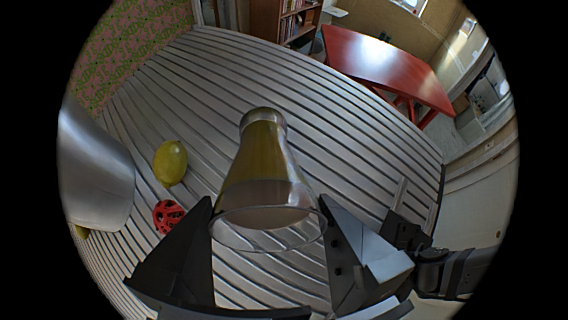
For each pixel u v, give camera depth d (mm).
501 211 210
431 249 179
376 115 420
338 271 84
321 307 229
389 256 63
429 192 346
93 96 274
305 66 466
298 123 381
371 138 396
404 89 771
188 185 303
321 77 462
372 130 398
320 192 325
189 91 395
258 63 459
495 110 932
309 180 333
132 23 264
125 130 330
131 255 211
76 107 95
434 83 908
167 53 471
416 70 917
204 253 87
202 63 444
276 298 234
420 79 871
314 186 329
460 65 899
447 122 1814
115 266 177
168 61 451
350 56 814
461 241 430
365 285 57
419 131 424
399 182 343
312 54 1890
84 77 183
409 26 1599
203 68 451
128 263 199
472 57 643
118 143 258
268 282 247
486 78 996
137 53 386
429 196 346
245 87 416
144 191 280
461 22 694
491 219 271
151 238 244
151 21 340
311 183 331
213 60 451
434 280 118
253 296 240
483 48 395
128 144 316
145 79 411
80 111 110
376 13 1784
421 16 1294
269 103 396
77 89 168
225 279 249
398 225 278
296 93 417
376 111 436
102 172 170
